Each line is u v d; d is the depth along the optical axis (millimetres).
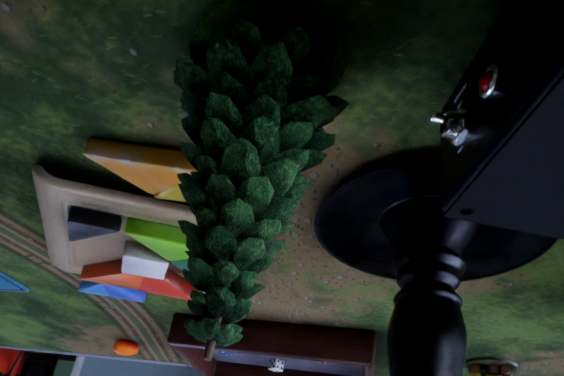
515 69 179
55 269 586
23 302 727
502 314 489
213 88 216
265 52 209
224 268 193
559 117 167
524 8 181
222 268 193
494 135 186
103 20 257
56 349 970
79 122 334
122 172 351
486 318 503
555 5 160
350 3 226
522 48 177
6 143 371
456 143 220
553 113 166
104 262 495
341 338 589
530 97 168
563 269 396
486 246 381
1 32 276
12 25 270
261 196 201
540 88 164
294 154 211
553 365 589
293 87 219
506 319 498
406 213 347
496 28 203
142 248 447
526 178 197
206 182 216
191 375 2487
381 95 270
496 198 211
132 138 340
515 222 224
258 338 611
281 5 228
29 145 368
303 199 371
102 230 400
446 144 234
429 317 314
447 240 337
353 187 332
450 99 240
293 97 221
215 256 200
